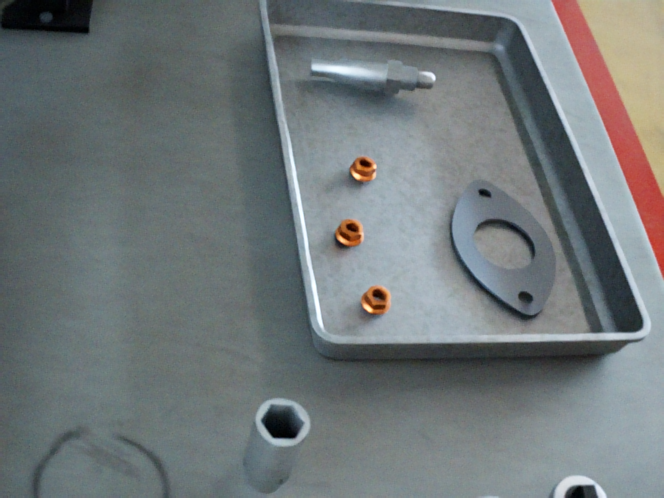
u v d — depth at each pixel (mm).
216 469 480
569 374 565
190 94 652
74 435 474
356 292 570
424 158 656
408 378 540
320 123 657
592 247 622
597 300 604
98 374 500
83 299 528
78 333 513
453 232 611
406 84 678
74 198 573
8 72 631
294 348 537
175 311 536
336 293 566
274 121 652
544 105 693
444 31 741
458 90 713
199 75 667
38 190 571
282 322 547
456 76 723
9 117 605
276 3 700
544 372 562
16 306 515
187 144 621
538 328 581
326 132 653
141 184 591
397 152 655
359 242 590
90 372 500
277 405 447
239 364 523
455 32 743
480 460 514
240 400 509
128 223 569
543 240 623
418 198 630
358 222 591
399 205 623
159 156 609
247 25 714
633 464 532
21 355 497
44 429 472
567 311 594
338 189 621
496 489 505
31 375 490
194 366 516
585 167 642
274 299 556
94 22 682
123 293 536
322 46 713
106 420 484
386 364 543
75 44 662
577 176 646
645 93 2177
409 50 732
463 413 532
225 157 620
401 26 731
